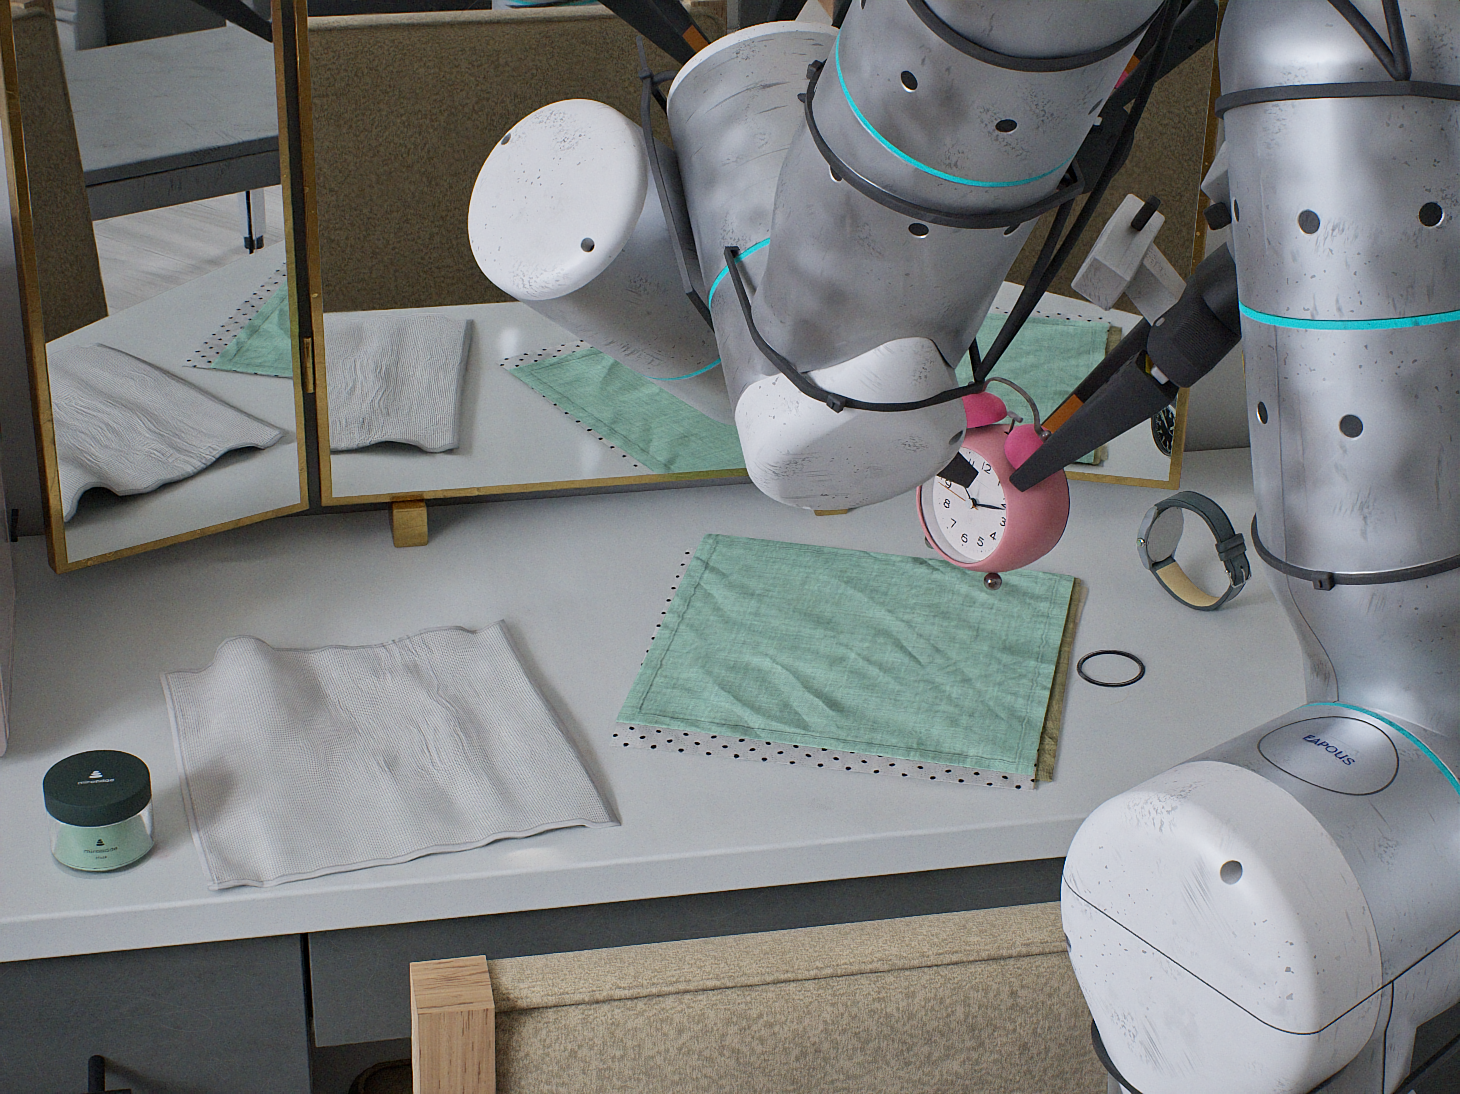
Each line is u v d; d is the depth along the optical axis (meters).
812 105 1.090
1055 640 1.814
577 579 1.882
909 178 1.049
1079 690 1.767
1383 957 0.918
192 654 1.783
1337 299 0.915
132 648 1.788
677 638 1.806
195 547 1.910
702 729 1.708
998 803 1.650
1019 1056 1.297
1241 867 0.914
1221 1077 0.935
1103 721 1.735
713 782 1.664
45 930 1.534
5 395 1.872
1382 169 0.895
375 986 1.621
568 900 1.595
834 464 1.196
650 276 1.264
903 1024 1.272
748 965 1.252
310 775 1.645
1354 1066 0.940
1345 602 0.950
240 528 1.936
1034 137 1.023
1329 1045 0.914
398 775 1.650
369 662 1.769
